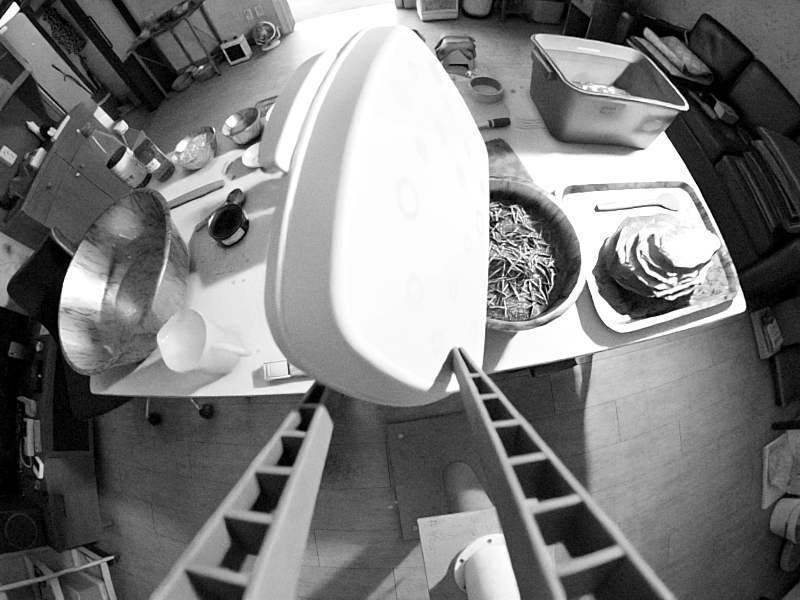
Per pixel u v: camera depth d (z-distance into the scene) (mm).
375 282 80
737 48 728
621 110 445
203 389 490
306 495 58
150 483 1127
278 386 478
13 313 848
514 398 1108
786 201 602
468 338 133
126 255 596
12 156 811
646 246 420
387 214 85
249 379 487
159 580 941
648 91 493
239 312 528
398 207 90
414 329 95
